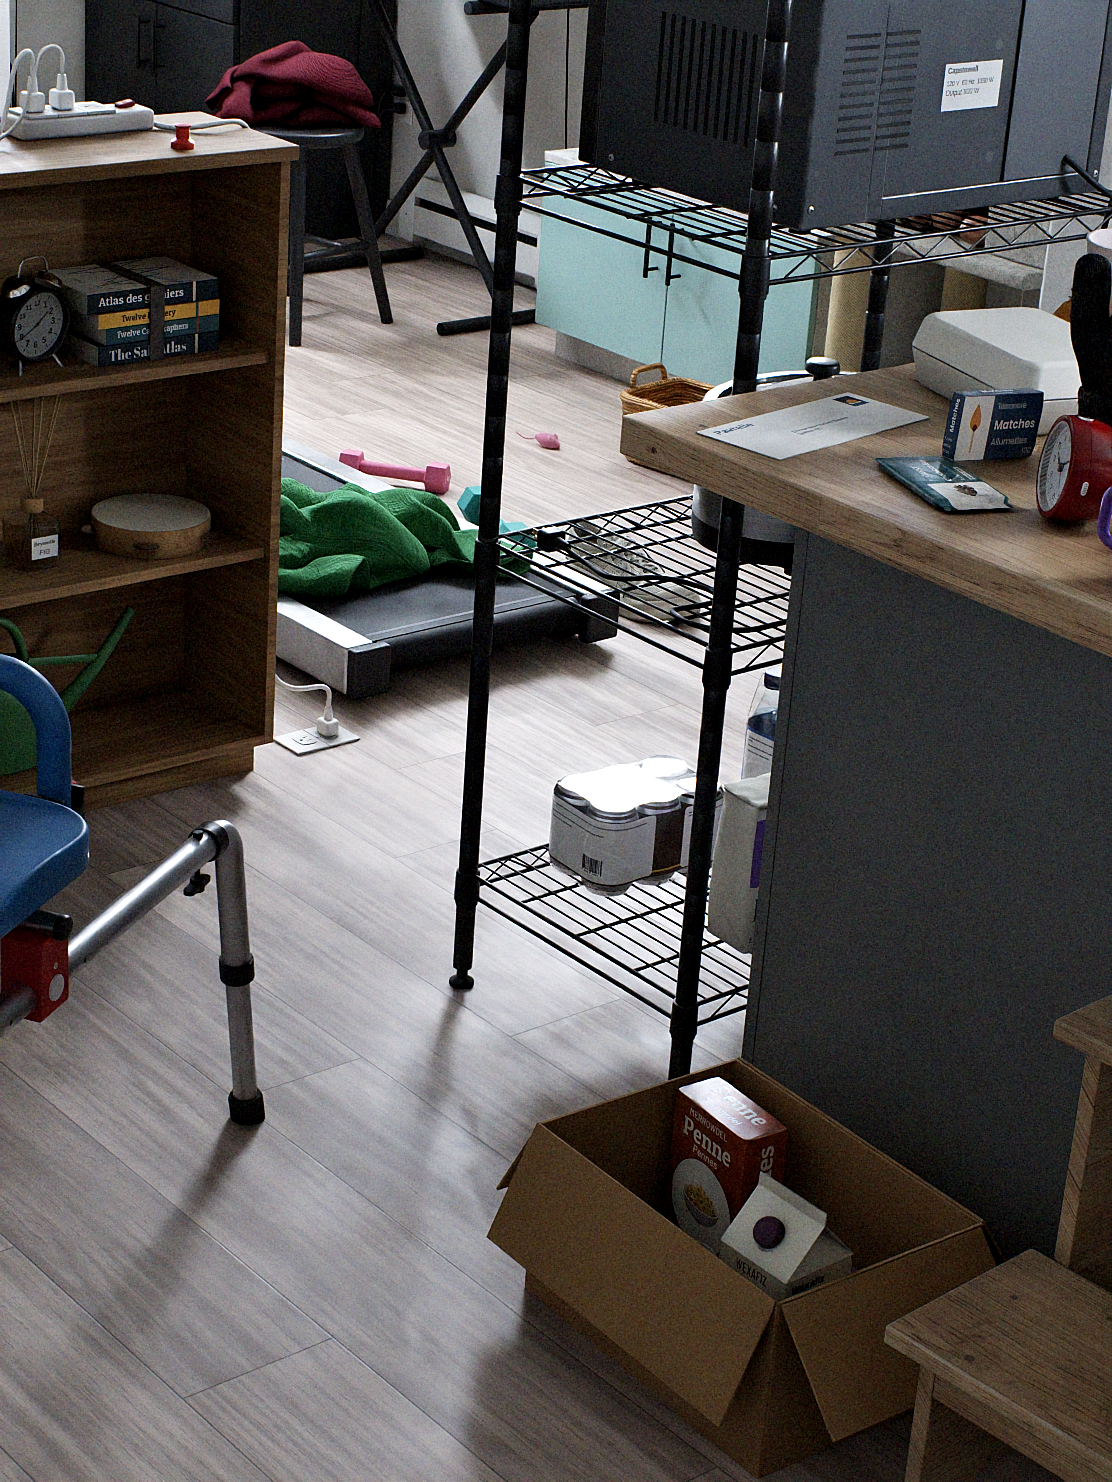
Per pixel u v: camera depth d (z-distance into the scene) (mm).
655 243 5977
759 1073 3080
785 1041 3238
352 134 6296
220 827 3051
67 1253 3035
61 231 3891
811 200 3006
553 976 3682
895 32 3000
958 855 2966
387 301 6533
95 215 3916
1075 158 3254
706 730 3160
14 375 3747
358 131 6320
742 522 3073
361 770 4239
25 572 3885
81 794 2873
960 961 2995
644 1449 2791
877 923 3081
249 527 4065
